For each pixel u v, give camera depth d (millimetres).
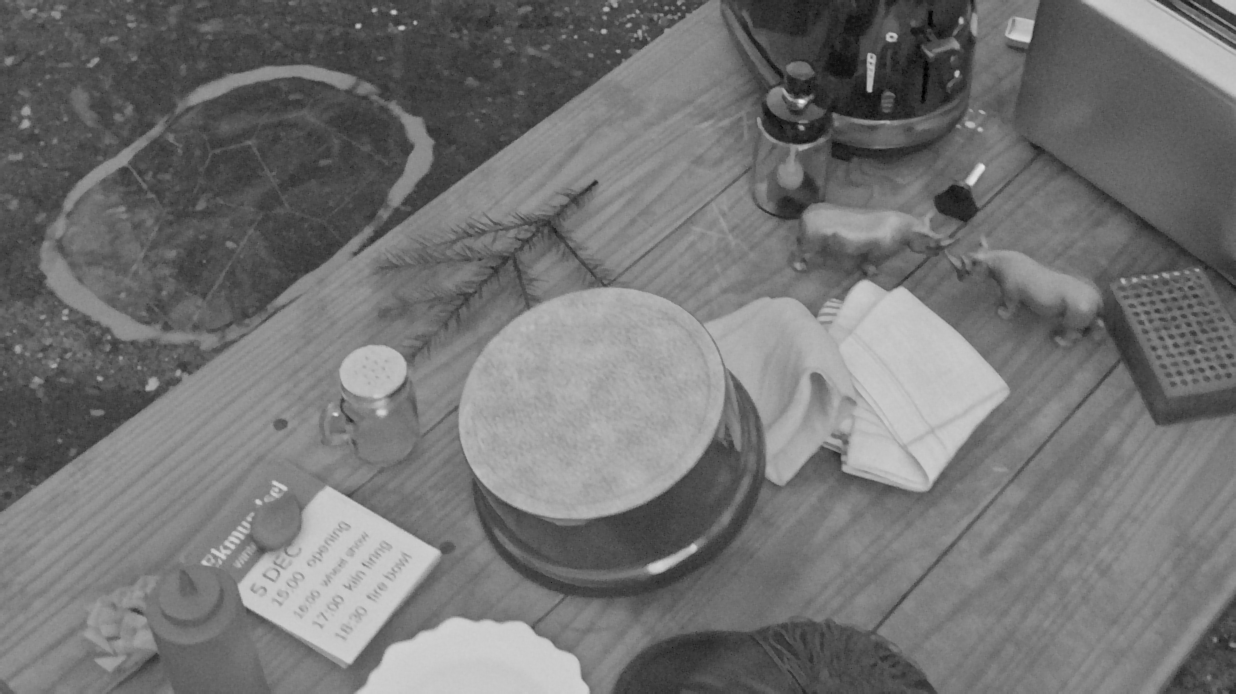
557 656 1177
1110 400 1350
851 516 1274
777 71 1512
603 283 1412
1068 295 1351
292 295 2422
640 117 1564
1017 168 1525
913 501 1284
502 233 1464
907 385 1298
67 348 2358
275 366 1363
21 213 2530
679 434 1168
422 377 1358
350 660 1177
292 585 1216
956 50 1404
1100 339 1393
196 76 2738
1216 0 1375
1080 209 1492
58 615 1210
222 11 2843
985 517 1275
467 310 1389
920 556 1251
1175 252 1459
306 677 1180
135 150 2623
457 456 1307
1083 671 1190
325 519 1254
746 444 1230
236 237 2503
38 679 1176
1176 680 2037
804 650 1107
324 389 1348
